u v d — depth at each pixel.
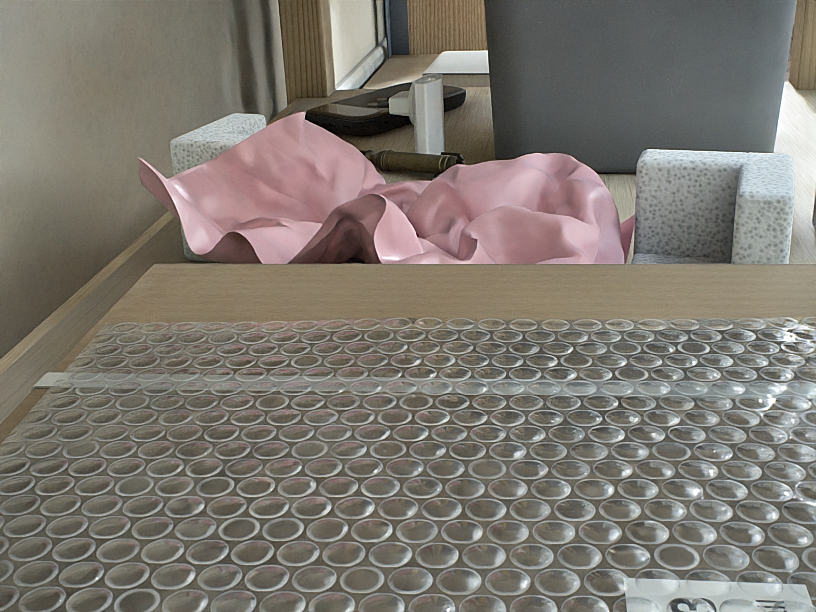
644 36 0.725
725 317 0.375
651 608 0.231
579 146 0.767
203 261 0.639
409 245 0.500
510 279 0.418
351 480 0.286
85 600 0.244
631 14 0.721
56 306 0.684
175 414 0.326
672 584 0.238
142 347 0.373
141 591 0.247
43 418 0.328
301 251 0.492
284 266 0.444
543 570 0.246
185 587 0.247
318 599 0.241
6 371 0.506
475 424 0.311
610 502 0.270
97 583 0.250
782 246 0.473
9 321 0.626
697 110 0.740
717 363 0.341
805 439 0.295
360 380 0.340
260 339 0.374
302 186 0.597
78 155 0.713
